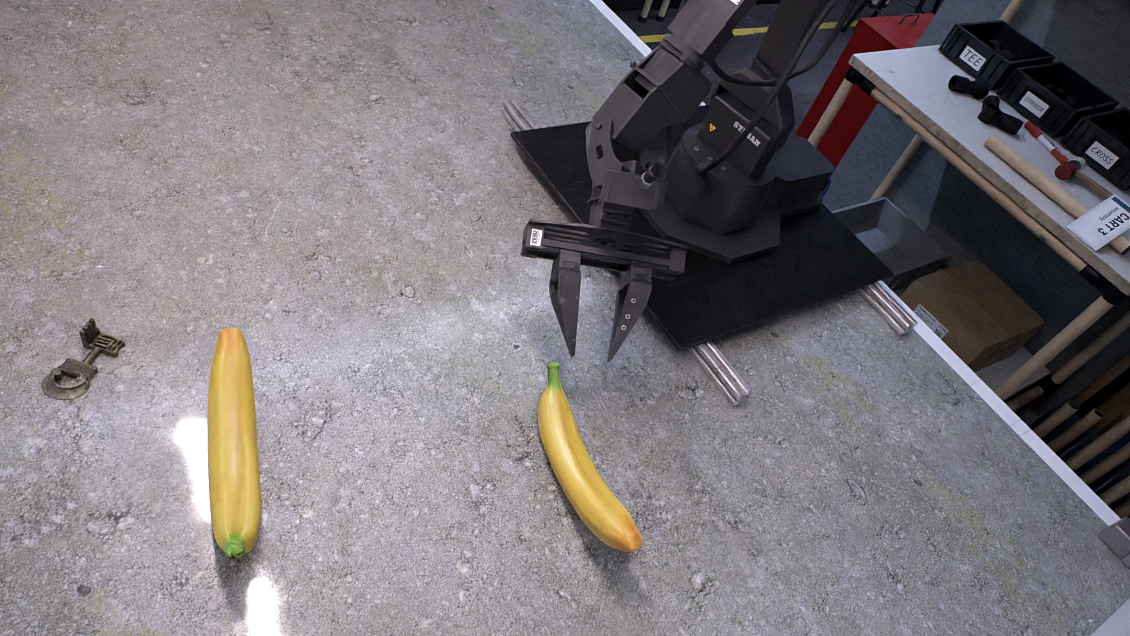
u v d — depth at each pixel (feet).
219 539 1.873
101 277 2.425
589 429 2.534
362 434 2.305
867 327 3.254
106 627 1.804
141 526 1.971
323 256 2.721
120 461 2.064
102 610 1.825
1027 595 2.561
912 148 7.528
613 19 4.501
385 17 3.849
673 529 2.372
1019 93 5.943
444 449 2.345
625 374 2.731
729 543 2.392
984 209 7.257
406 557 2.097
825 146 9.056
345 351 2.483
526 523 2.256
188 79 3.150
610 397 2.645
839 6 13.448
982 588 2.532
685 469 2.531
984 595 2.516
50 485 1.978
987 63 6.071
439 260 2.856
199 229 2.654
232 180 2.846
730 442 2.654
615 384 2.689
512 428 2.458
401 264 2.793
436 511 2.207
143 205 2.658
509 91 3.708
